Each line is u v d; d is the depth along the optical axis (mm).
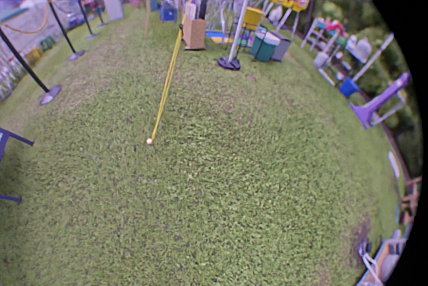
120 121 778
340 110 933
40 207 516
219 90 903
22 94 1045
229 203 559
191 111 808
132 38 1399
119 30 1684
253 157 662
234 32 1518
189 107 815
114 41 1404
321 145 716
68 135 730
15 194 540
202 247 495
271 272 403
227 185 610
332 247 410
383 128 926
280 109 843
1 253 326
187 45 1262
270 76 1044
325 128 775
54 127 776
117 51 1238
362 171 588
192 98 859
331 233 440
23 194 540
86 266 428
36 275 345
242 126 758
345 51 1528
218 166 626
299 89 984
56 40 1951
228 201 577
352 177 591
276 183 610
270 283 383
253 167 651
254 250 466
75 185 601
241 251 476
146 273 438
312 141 704
